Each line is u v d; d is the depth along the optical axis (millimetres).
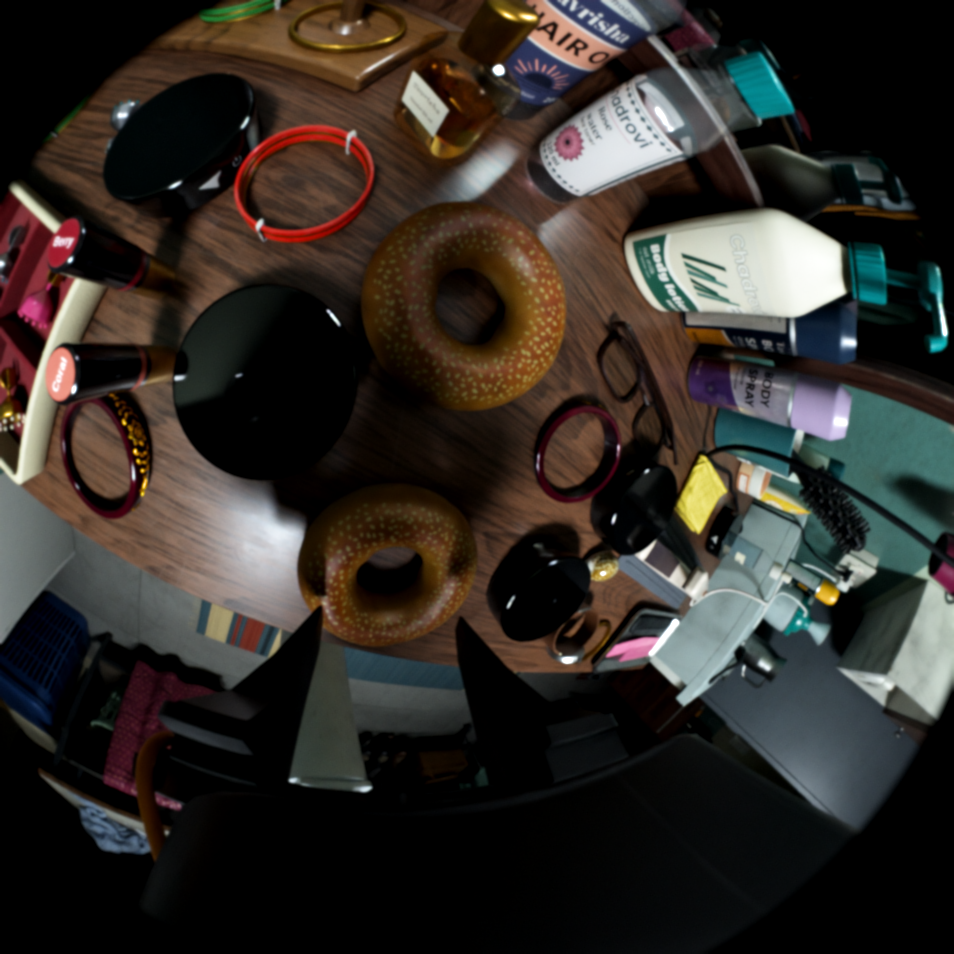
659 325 199
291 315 97
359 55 53
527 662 289
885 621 182
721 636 405
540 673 1763
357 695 1253
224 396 98
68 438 81
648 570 310
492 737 95
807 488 196
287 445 114
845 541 156
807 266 63
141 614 735
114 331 81
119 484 106
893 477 127
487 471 188
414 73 54
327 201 103
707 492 301
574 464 212
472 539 168
